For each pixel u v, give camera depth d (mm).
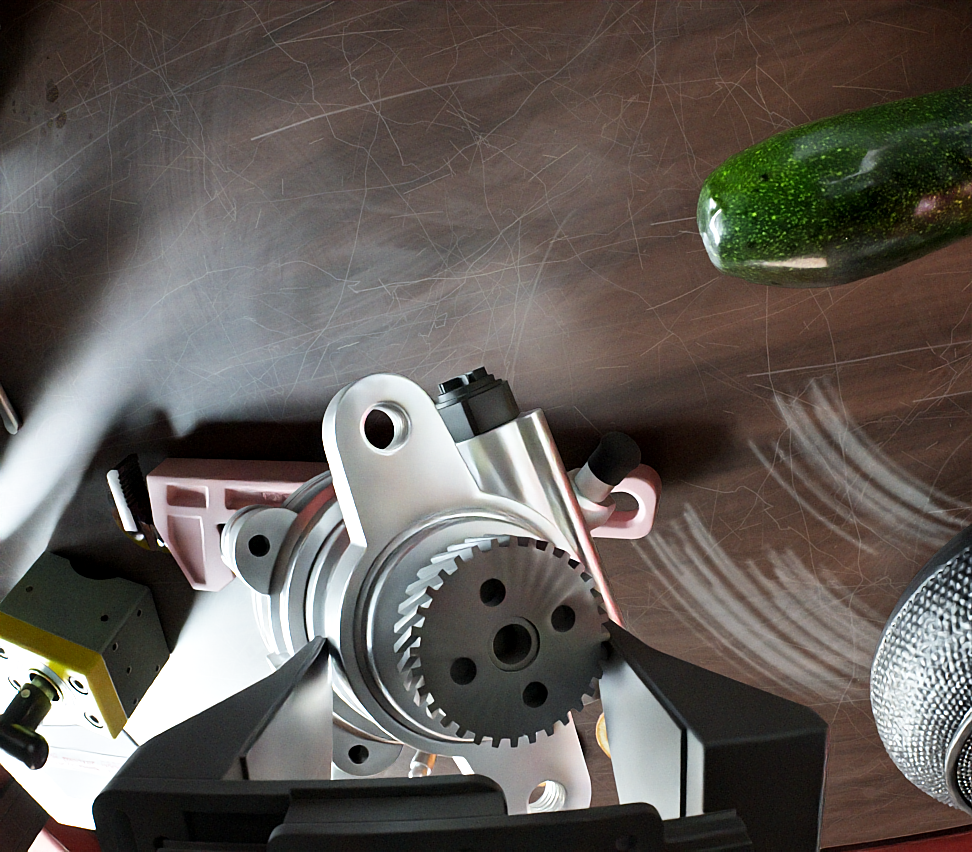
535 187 297
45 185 349
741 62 252
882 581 349
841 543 344
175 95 309
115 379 403
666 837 110
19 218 364
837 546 345
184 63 300
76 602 472
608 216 296
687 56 256
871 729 399
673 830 112
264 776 138
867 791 427
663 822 115
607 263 306
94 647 447
